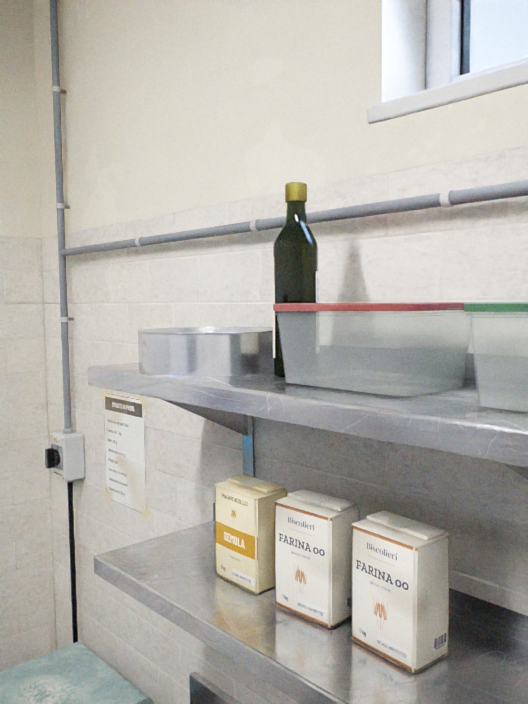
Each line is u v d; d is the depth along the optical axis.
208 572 1.146
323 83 1.112
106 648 1.840
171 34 1.427
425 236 0.982
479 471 0.940
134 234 1.592
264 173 1.235
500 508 0.920
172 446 1.526
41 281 1.997
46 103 1.904
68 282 1.872
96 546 1.846
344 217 1.053
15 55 1.907
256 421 1.297
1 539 1.958
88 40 1.699
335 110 1.096
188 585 1.094
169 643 1.590
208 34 1.332
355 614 0.903
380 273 1.048
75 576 1.905
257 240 1.261
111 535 1.776
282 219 1.154
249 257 1.282
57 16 1.779
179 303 1.470
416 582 0.817
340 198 1.100
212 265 1.371
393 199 1.020
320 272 1.145
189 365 1.027
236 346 1.034
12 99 1.908
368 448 1.089
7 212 1.916
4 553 1.966
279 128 1.197
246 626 0.954
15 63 1.908
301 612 0.979
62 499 1.994
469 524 0.957
